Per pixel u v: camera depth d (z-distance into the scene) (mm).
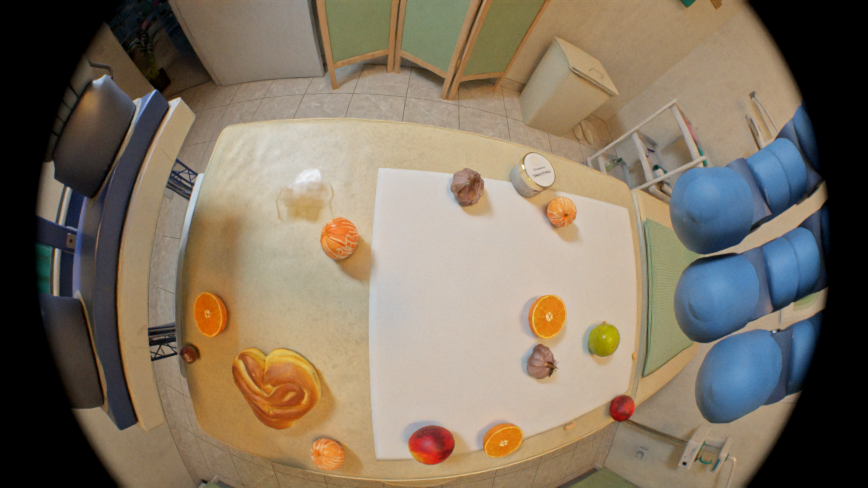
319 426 248
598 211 417
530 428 302
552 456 922
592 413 330
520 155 402
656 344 371
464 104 1256
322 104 1088
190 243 256
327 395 264
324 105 1089
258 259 282
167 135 125
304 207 309
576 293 367
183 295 236
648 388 373
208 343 234
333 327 288
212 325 219
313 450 208
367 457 250
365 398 274
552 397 321
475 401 299
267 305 273
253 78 1001
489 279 340
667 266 427
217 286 258
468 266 338
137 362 75
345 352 284
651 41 557
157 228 685
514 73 1241
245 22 548
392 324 303
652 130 999
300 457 225
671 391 668
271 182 307
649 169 797
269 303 275
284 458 216
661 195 809
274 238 293
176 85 875
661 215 496
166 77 740
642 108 1038
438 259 332
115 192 67
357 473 238
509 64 1068
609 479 680
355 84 1153
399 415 276
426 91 1227
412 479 257
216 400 211
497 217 363
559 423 312
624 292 395
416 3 695
